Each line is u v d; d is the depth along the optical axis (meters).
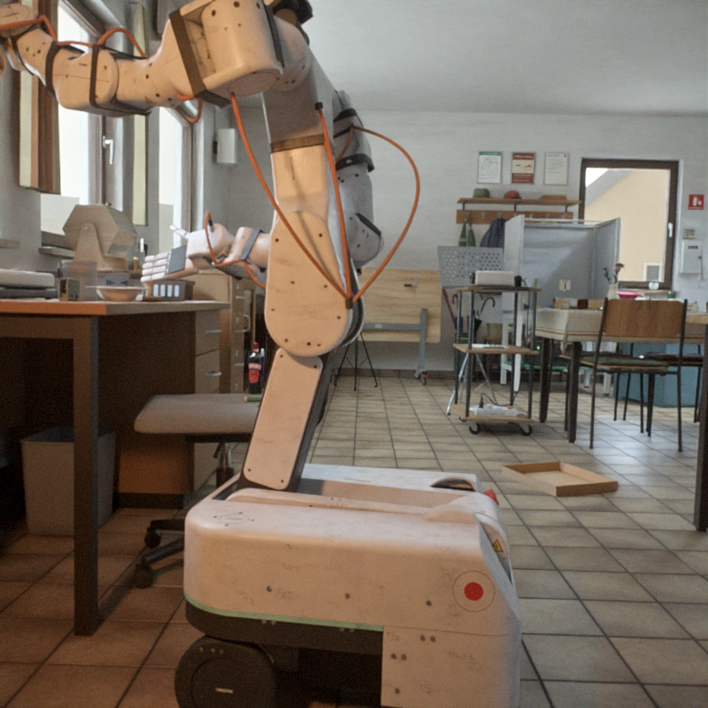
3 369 2.345
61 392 2.499
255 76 1.119
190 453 2.511
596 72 5.727
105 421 2.504
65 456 2.191
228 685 1.205
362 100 6.699
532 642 1.604
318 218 1.260
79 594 1.569
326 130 1.263
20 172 2.723
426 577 1.121
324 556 1.145
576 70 5.691
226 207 7.017
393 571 1.129
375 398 5.601
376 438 3.958
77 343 1.528
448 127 7.033
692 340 3.858
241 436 1.943
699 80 5.858
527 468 3.228
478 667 1.116
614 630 1.675
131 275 2.959
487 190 6.878
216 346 2.834
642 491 2.960
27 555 2.055
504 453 3.647
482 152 7.033
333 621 1.149
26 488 2.207
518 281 4.349
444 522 1.234
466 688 1.120
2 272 1.637
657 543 2.307
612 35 4.942
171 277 1.782
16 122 2.789
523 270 6.675
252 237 1.630
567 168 7.031
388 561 1.129
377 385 6.335
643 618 1.744
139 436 2.506
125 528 2.316
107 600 1.766
